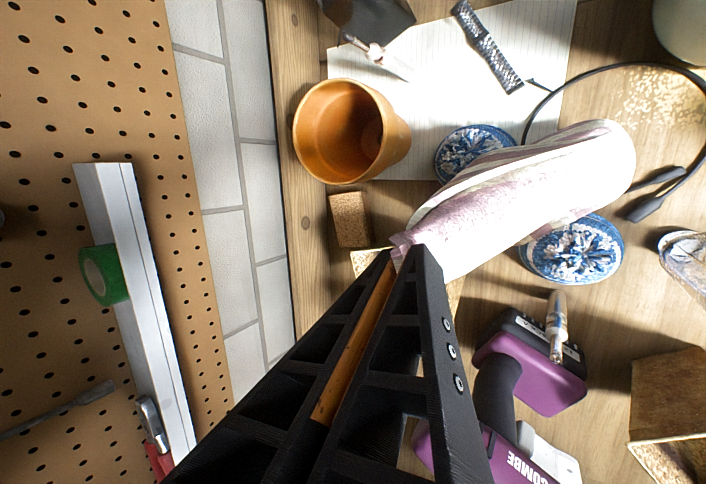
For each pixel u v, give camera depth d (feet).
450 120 1.351
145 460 1.185
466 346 1.603
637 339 1.199
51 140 0.839
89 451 1.023
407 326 0.197
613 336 1.240
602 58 1.043
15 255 0.814
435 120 1.385
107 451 1.069
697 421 0.807
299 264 1.719
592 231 1.019
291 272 1.736
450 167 1.044
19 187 0.802
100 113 0.919
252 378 1.687
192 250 1.221
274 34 1.373
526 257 1.198
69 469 0.984
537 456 1.434
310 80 1.582
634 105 1.031
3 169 0.774
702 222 1.019
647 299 1.150
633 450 0.857
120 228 0.740
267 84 1.488
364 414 0.170
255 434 0.180
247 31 1.358
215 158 1.319
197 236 1.230
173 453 0.943
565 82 1.112
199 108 1.231
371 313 0.235
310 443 0.171
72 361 0.949
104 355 1.019
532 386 1.141
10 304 0.819
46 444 0.926
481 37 1.178
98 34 0.889
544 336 1.259
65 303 0.915
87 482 1.031
